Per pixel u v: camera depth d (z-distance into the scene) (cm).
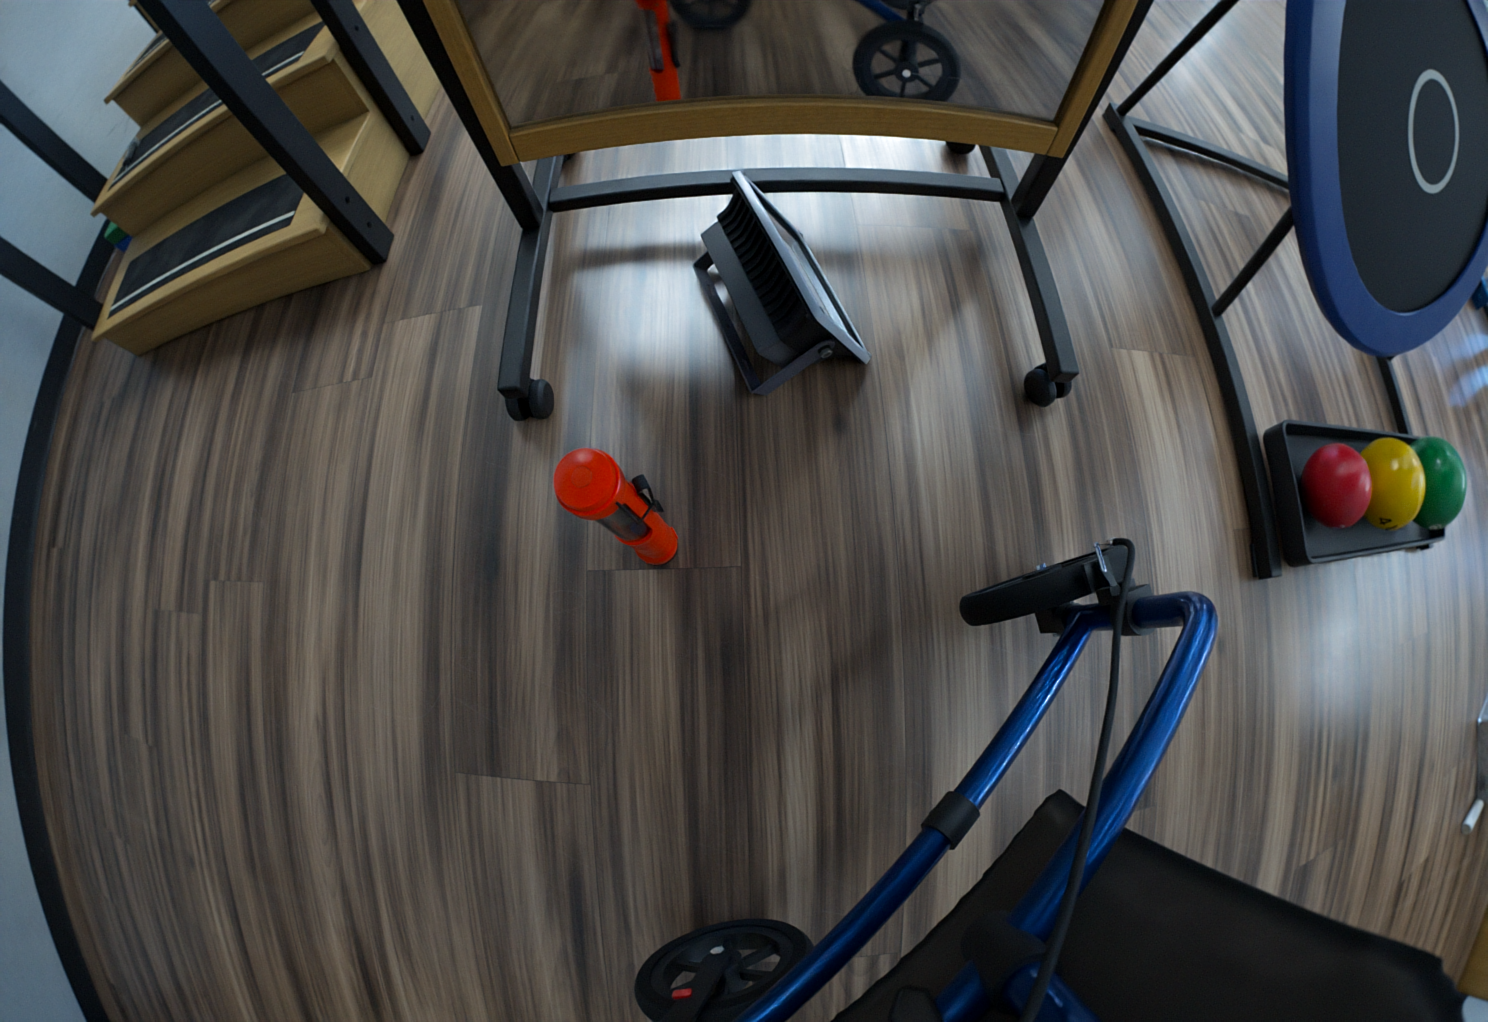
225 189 66.3
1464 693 47.8
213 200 66.1
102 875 54.5
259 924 54.6
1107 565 41.8
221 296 70.5
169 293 62.0
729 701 60.3
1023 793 56.2
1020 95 39.9
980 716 58.5
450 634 63.2
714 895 55.8
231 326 76.5
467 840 57.9
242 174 66.5
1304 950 8.3
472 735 60.6
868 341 68.2
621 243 73.1
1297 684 55.2
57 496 74.0
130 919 52.6
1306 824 50.0
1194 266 65.3
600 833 57.8
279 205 62.4
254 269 66.8
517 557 64.7
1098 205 72.2
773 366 68.0
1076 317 67.9
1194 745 55.3
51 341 73.3
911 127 45.0
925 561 62.4
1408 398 62.7
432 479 67.3
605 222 74.1
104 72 55.9
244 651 63.8
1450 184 24.0
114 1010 44.1
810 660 60.8
